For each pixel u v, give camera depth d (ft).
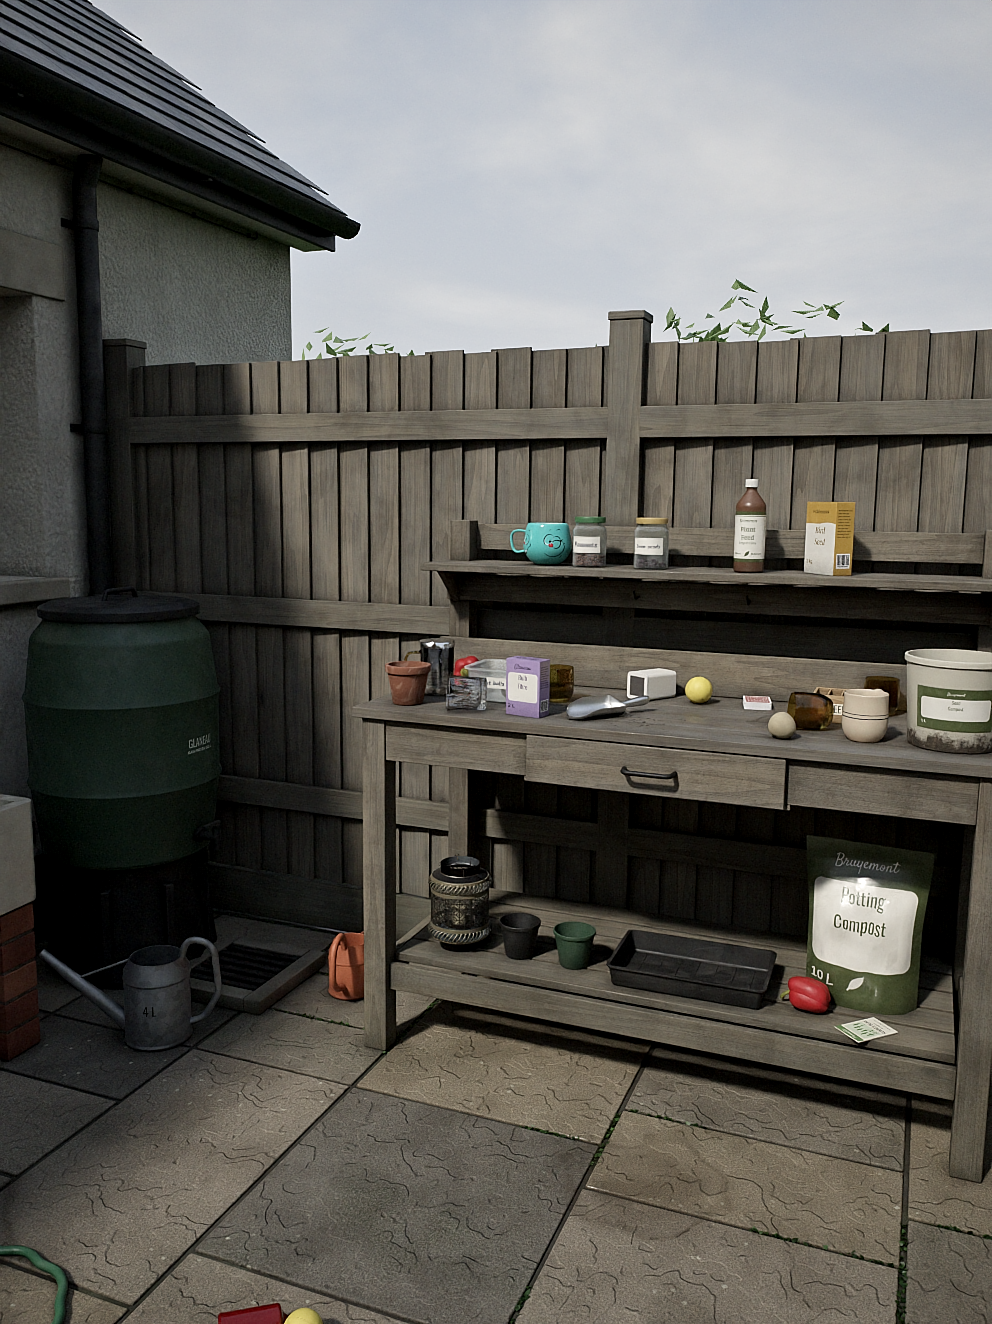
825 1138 7.617
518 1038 8.976
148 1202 6.855
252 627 11.055
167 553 11.335
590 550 8.896
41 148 10.294
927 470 8.529
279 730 11.101
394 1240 6.527
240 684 11.228
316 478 10.580
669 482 9.271
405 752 8.325
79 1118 7.765
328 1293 6.104
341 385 10.352
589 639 9.646
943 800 6.907
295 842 11.236
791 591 8.619
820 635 8.897
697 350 9.053
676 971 8.423
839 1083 8.336
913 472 8.543
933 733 7.078
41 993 9.693
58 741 9.363
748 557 8.443
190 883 10.110
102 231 11.104
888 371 8.540
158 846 9.672
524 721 7.903
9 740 10.393
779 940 9.069
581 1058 8.666
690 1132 7.669
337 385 10.348
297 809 11.053
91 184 10.565
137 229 11.580
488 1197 6.936
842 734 7.574
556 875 10.165
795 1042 7.528
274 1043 8.851
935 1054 7.270
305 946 10.756
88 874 9.709
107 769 9.353
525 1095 8.123
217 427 10.808
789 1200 6.936
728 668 8.887
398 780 10.650
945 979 8.362
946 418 8.334
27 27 10.616
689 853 9.561
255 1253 6.403
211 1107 7.923
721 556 9.210
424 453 10.089
